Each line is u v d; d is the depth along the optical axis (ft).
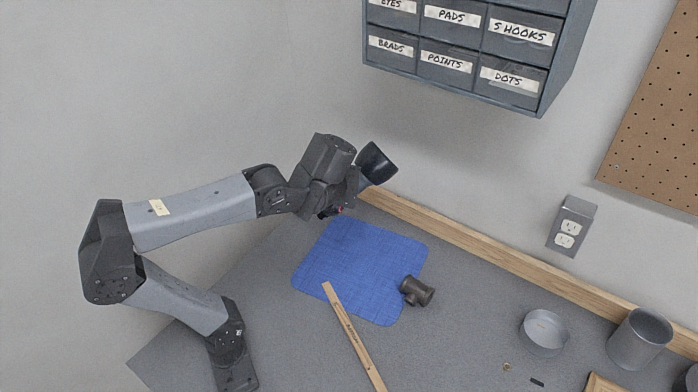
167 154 2.889
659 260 2.571
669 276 2.590
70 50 2.149
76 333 2.851
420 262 3.346
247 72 3.182
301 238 3.569
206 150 3.158
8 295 2.377
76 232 2.568
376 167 2.810
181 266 3.424
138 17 2.364
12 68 1.976
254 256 3.445
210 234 3.556
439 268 3.304
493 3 1.858
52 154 2.278
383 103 3.200
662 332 2.584
